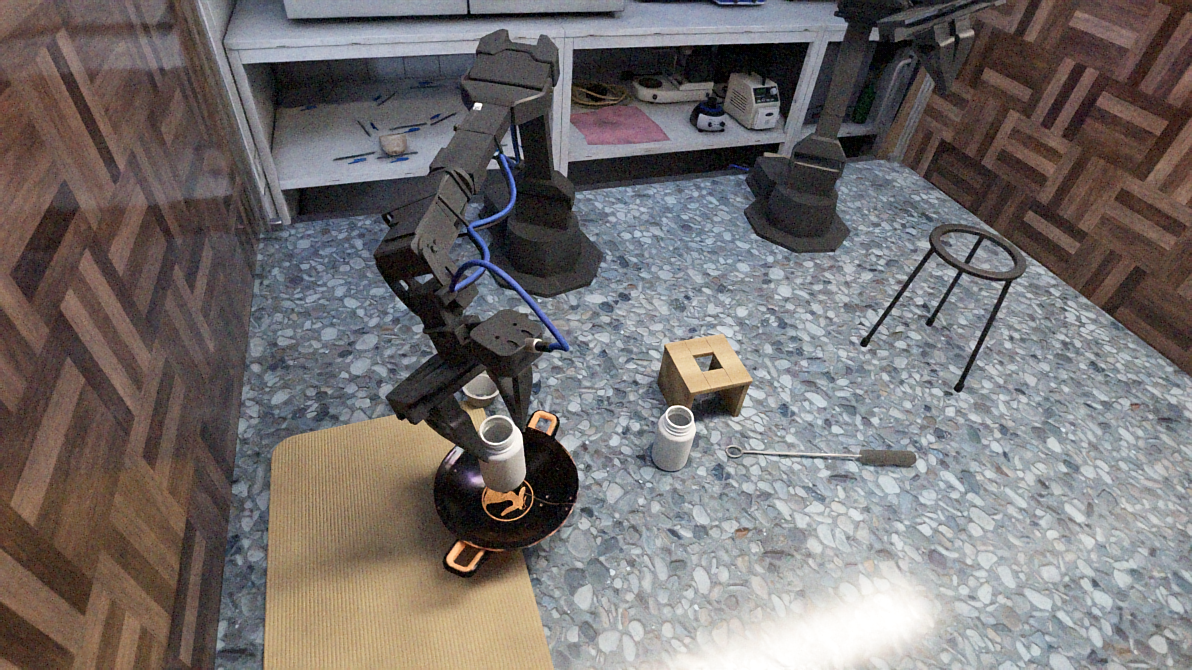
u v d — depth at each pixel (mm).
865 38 1034
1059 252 1181
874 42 2376
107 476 450
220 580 628
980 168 1313
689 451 773
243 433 772
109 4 593
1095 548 746
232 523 682
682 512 741
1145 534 767
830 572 698
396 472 745
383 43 1745
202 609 572
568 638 622
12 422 355
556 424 743
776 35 2151
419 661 590
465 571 598
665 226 1209
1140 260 1047
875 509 765
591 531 713
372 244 1089
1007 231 1278
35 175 422
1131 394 959
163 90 709
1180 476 842
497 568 666
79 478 413
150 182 627
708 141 2363
